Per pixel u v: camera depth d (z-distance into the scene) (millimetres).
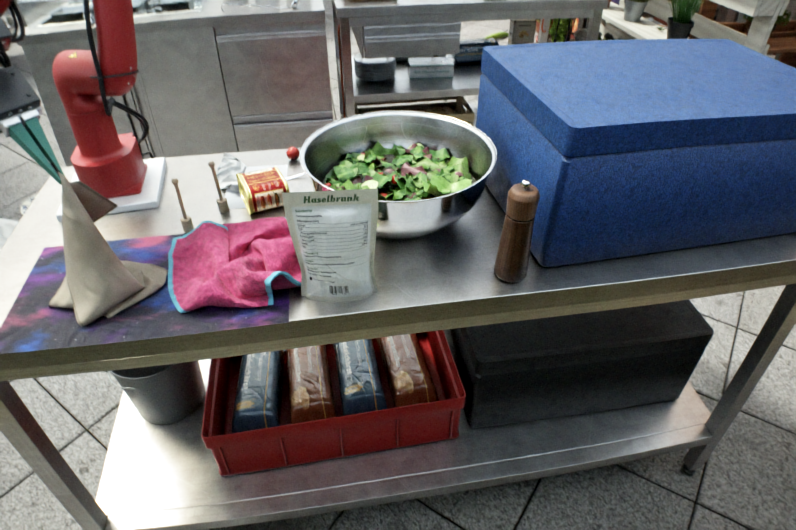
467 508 1375
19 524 1321
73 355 774
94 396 1659
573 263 903
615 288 877
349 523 1345
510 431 1330
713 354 1786
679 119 762
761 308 1962
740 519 1321
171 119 2222
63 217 763
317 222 754
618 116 772
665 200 852
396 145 1105
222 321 801
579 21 3959
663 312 1300
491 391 1243
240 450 1185
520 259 841
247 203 1049
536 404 1303
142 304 831
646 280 877
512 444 1301
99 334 779
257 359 1377
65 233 771
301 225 756
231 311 818
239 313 814
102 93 904
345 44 2211
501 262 858
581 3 2248
